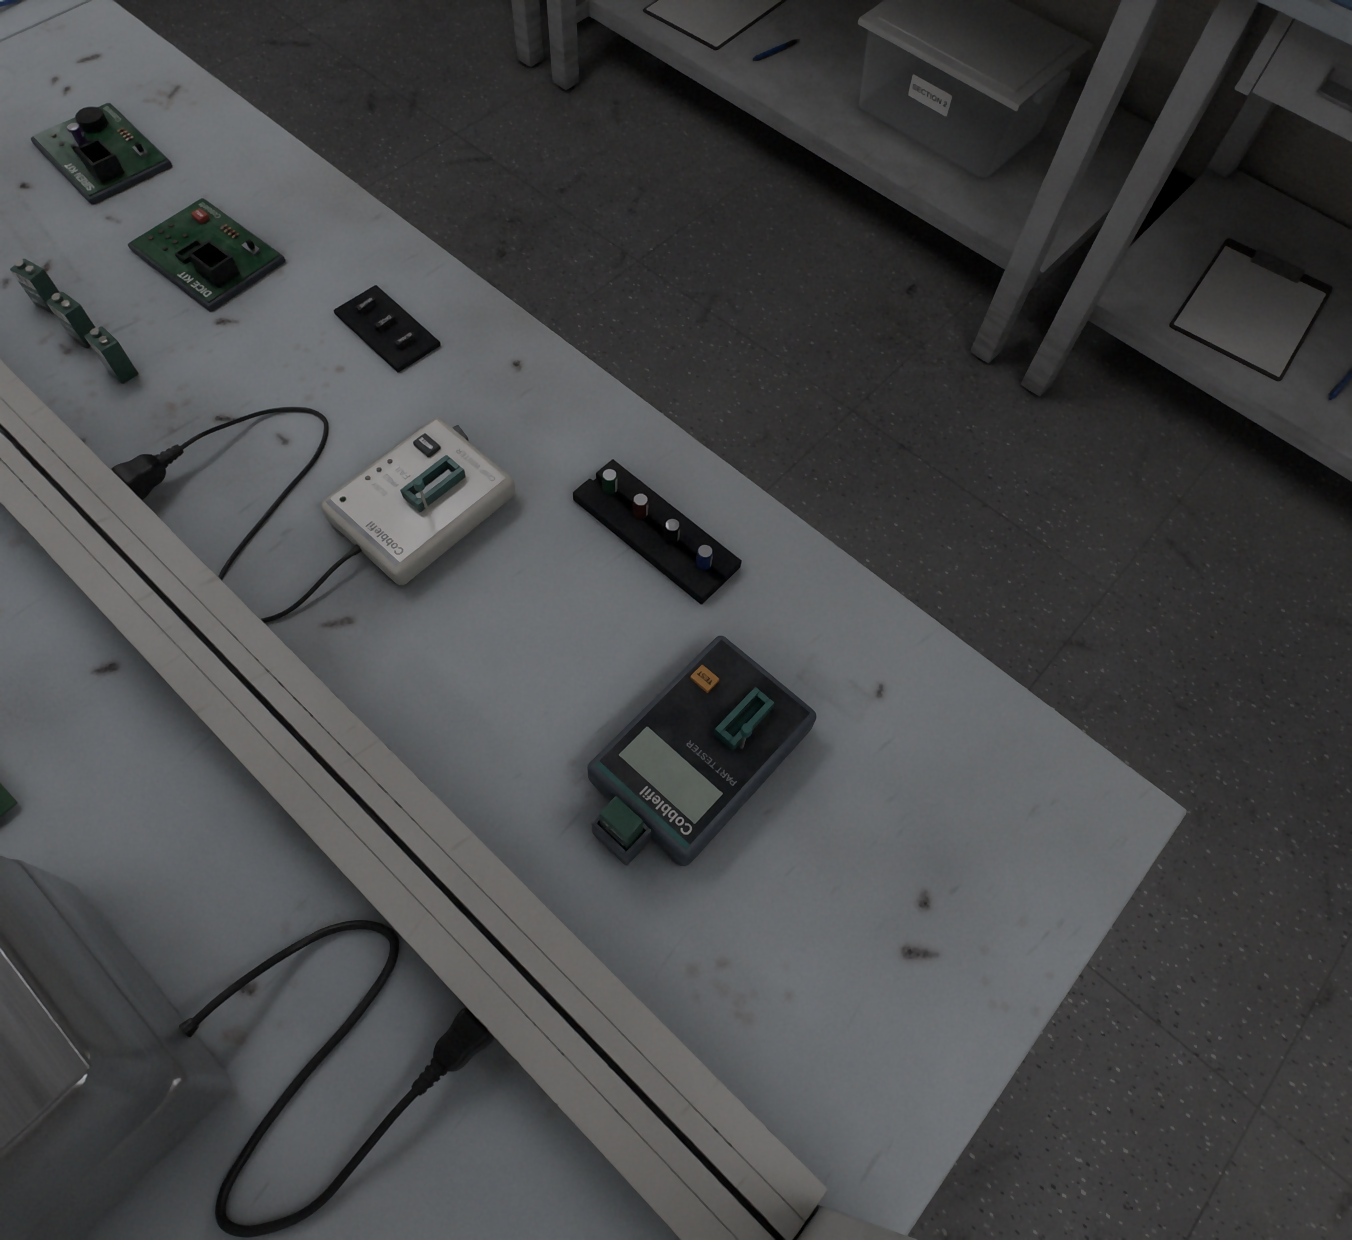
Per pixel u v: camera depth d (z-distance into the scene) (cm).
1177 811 75.5
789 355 214.5
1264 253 205.0
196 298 95.2
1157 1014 153.3
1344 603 190.5
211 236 98.7
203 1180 61.4
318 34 261.1
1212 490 202.1
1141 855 73.7
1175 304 199.2
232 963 67.4
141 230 100.0
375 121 245.4
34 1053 46.2
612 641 80.3
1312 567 194.2
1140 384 215.0
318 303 96.3
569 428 90.4
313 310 95.9
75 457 80.7
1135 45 151.9
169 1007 63.8
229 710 70.9
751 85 226.9
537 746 75.7
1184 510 199.4
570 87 253.6
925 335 219.1
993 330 207.6
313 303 96.3
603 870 71.5
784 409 207.3
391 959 67.4
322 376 92.0
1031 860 73.2
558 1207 61.5
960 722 78.2
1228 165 216.7
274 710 74.5
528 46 252.0
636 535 83.8
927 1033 67.2
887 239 233.2
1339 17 128.6
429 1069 62.4
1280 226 211.8
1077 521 196.9
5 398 83.3
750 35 236.1
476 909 65.1
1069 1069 149.0
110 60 112.6
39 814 71.6
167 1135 58.9
